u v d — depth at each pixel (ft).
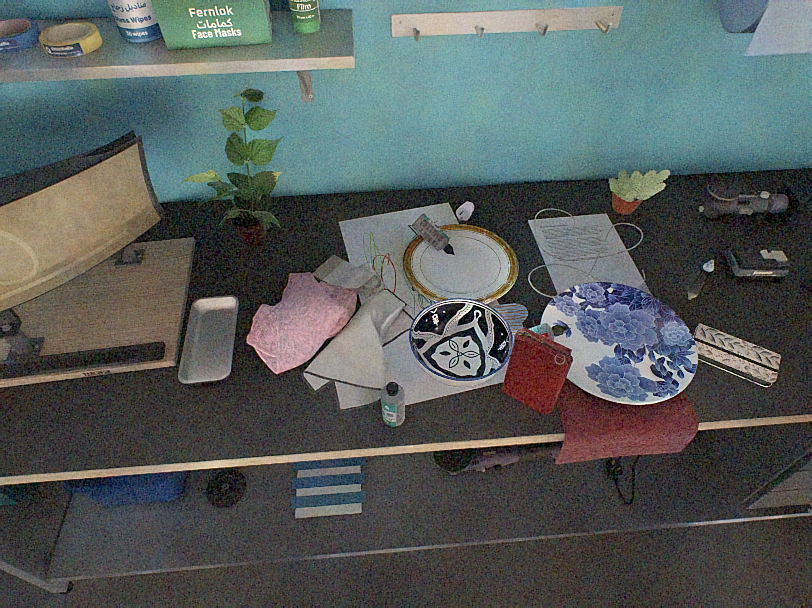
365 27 3.709
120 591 5.320
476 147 4.522
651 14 3.799
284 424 3.250
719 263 4.131
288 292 3.878
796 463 4.310
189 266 4.045
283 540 5.128
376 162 4.555
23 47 3.208
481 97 4.178
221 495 5.367
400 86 4.056
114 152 3.125
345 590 5.317
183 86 3.920
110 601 5.262
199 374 3.473
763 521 5.735
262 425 3.247
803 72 4.239
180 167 4.436
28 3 3.428
